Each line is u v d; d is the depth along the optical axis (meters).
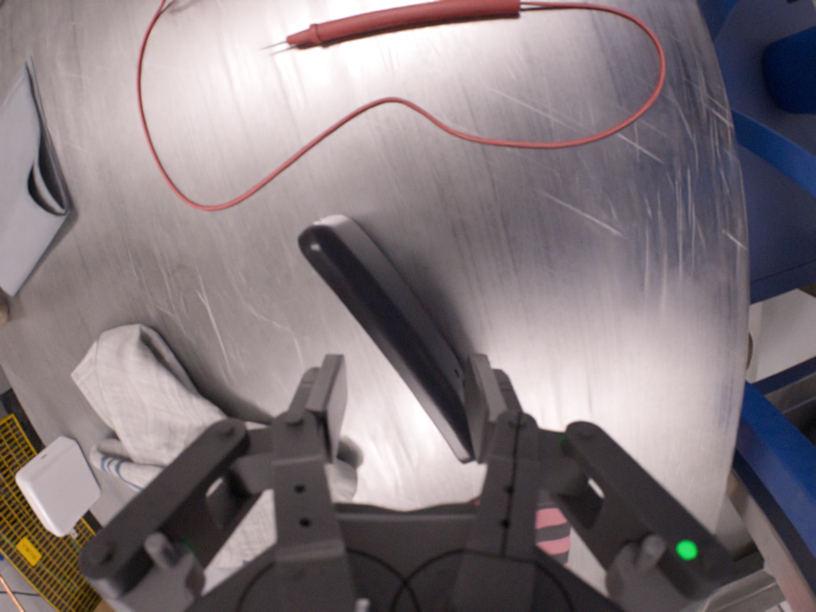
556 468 0.097
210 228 0.203
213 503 0.094
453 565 0.063
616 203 0.173
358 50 0.163
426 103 0.169
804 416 0.298
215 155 0.189
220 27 0.163
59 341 0.255
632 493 0.075
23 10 0.156
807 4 0.245
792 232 0.367
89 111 0.185
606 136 0.163
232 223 0.201
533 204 0.179
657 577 0.060
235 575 0.058
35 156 0.182
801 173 0.128
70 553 0.945
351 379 0.225
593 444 0.092
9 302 0.254
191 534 0.074
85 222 0.213
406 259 0.197
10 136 0.189
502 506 0.070
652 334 0.193
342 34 0.155
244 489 0.097
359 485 0.254
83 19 0.161
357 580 0.060
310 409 0.109
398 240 0.194
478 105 0.167
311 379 0.131
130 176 0.198
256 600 0.054
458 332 0.207
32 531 0.799
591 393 0.210
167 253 0.212
